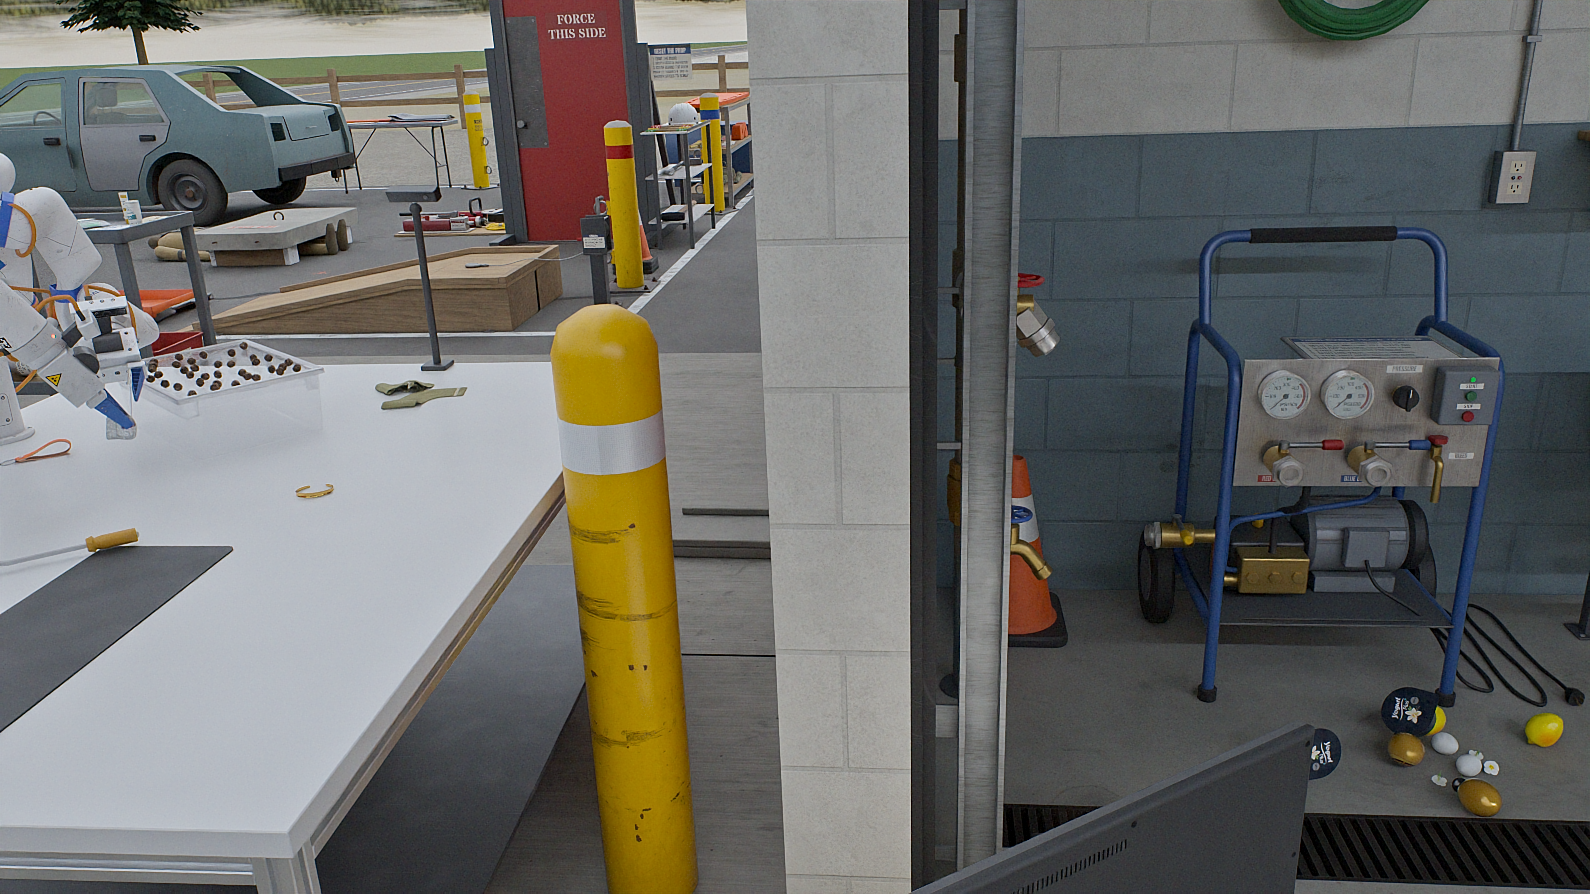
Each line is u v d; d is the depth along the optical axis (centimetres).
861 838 186.7
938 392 313.4
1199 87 281.9
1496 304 291.9
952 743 260.0
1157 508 318.2
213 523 193.0
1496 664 283.2
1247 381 246.5
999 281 165.4
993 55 155.6
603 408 181.5
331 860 193.6
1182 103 283.5
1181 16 277.1
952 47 284.3
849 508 168.1
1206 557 298.3
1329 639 297.3
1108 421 311.5
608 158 715.2
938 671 289.2
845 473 166.4
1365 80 277.9
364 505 198.3
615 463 184.5
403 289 644.5
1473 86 276.0
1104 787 243.1
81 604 165.4
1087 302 301.6
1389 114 279.8
